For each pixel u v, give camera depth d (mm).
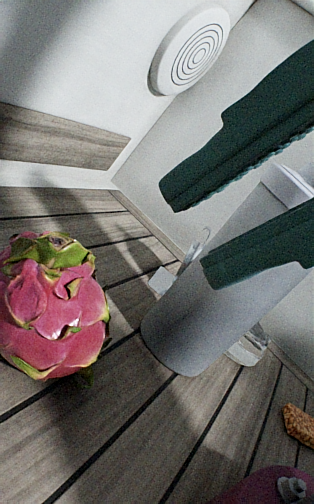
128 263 479
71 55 390
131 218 601
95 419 260
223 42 568
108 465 234
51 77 395
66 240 192
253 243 107
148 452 264
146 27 441
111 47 426
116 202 613
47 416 236
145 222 628
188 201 120
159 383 338
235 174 112
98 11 366
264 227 103
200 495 259
